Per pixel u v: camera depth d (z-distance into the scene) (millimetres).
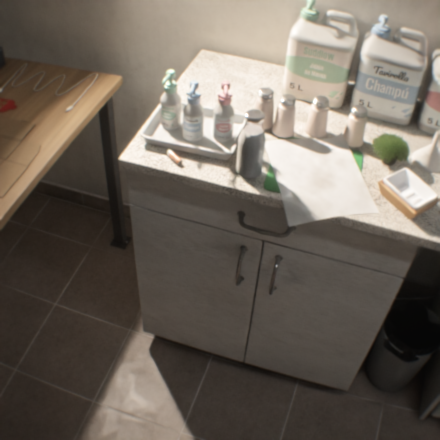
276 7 1547
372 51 1376
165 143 1345
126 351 1962
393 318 1801
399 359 1709
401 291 2206
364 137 1442
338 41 1395
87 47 1854
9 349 1923
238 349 1817
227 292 1610
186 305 1726
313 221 1308
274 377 1921
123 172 2244
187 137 1369
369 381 1920
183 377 1903
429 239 1194
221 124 1340
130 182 1412
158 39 1749
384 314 1463
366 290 1418
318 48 1410
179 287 1669
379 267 1344
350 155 1376
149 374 1902
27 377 1850
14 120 1580
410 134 1469
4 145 1495
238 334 1751
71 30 1821
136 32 1754
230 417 1804
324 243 1347
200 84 1575
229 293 1611
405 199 1210
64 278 2174
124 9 1703
